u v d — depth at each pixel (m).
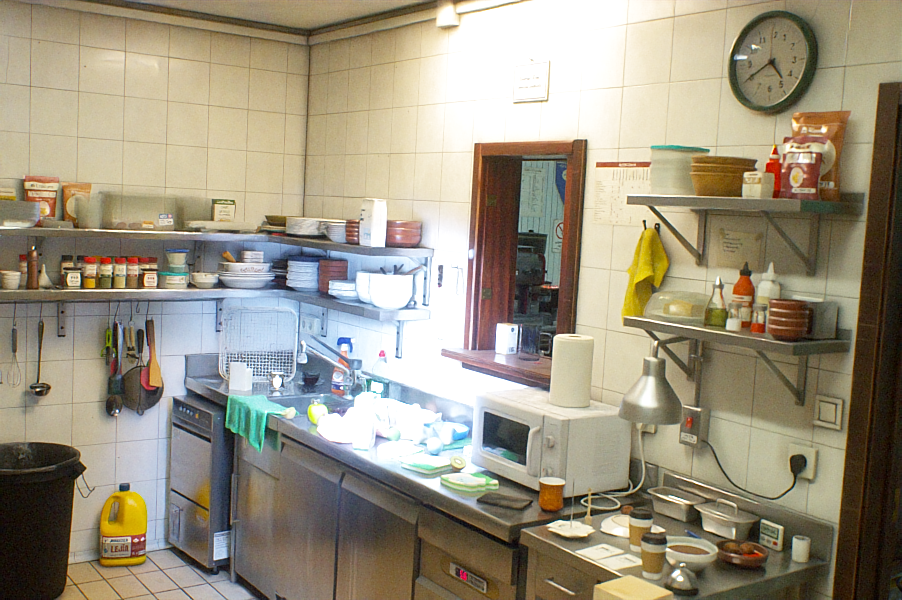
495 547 2.931
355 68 4.733
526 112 3.712
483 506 3.017
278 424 4.060
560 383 3.238
